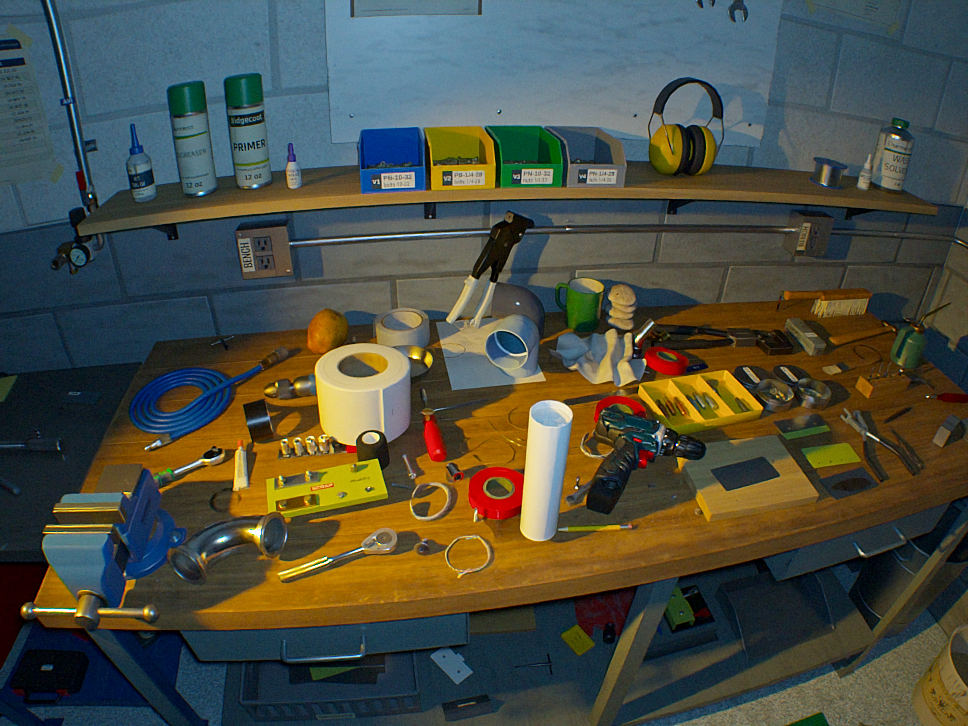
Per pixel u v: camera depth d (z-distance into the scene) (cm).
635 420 89.8
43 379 111.0
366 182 89.3
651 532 78.9
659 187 99.4
